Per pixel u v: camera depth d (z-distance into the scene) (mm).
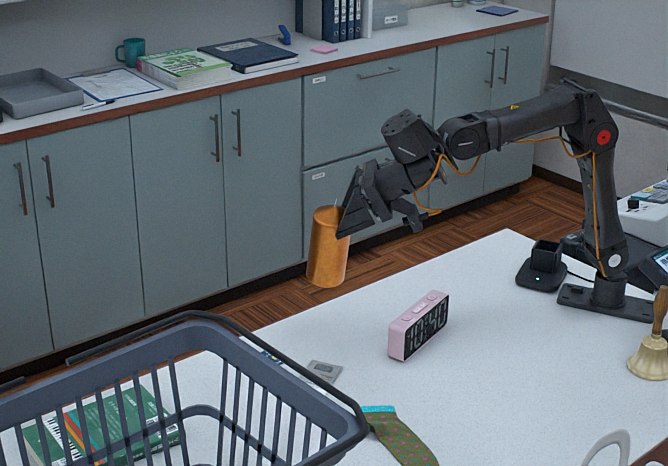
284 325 1738
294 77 3368
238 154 3268
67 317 3079
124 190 3064
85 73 3244
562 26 4430
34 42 3154
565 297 1820
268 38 3737
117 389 1218
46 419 1469
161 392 1541
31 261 2926
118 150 3001
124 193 3068
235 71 3310
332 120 3554
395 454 1401
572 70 4450
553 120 1577
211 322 1286
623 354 1653
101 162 2975
